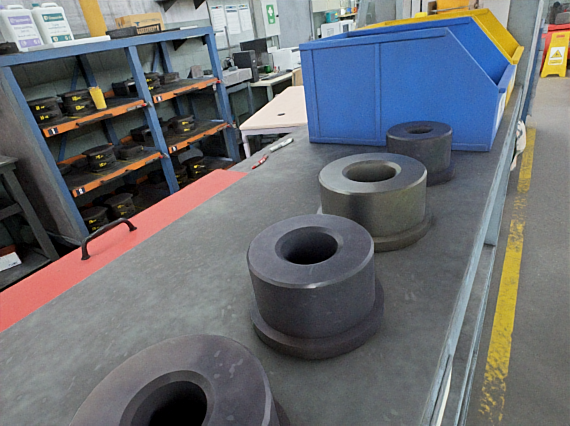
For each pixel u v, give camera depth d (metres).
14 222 2.677
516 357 1.456
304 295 0.169
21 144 2.055
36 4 2.421
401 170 0.264
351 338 0.181
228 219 0.331
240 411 0.116
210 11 3.902
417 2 2.316
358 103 0.436
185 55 3.734
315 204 0.333
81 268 0.775
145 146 3.020
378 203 0.241
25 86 2.601
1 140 2.185
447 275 0.224
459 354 0.549
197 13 3.778
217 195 0.383
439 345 0.180
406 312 0.203
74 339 0.221
